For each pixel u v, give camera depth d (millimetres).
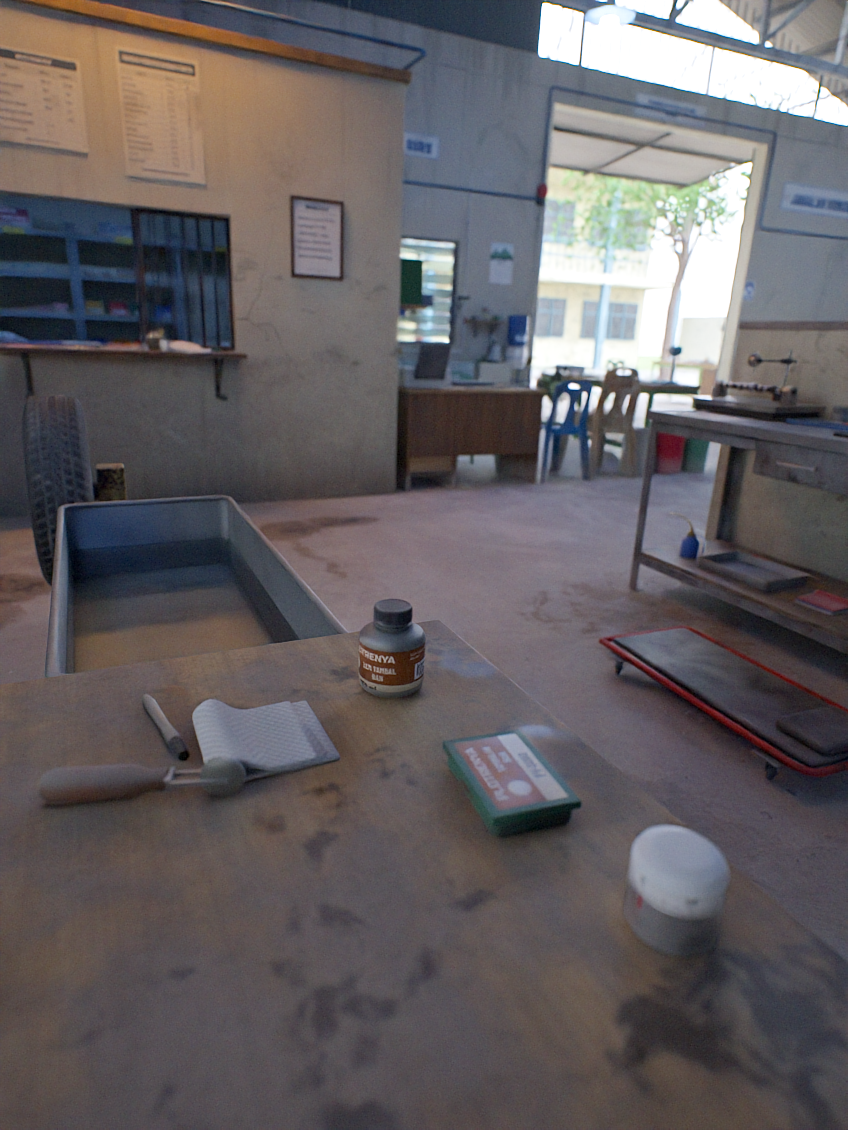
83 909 492
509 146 8525
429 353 5156
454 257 8675
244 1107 373
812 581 3015
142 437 4381
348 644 916
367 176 4499
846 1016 438
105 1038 406
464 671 855
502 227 8782
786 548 3302
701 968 466
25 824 572
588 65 8753
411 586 3346
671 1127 373
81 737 691
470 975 453
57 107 3743
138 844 554
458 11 7937
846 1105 388
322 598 3153
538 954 470
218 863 537
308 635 1272
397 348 4908
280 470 4807
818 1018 436
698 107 9456
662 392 6511
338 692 794
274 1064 395
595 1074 397
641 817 608
